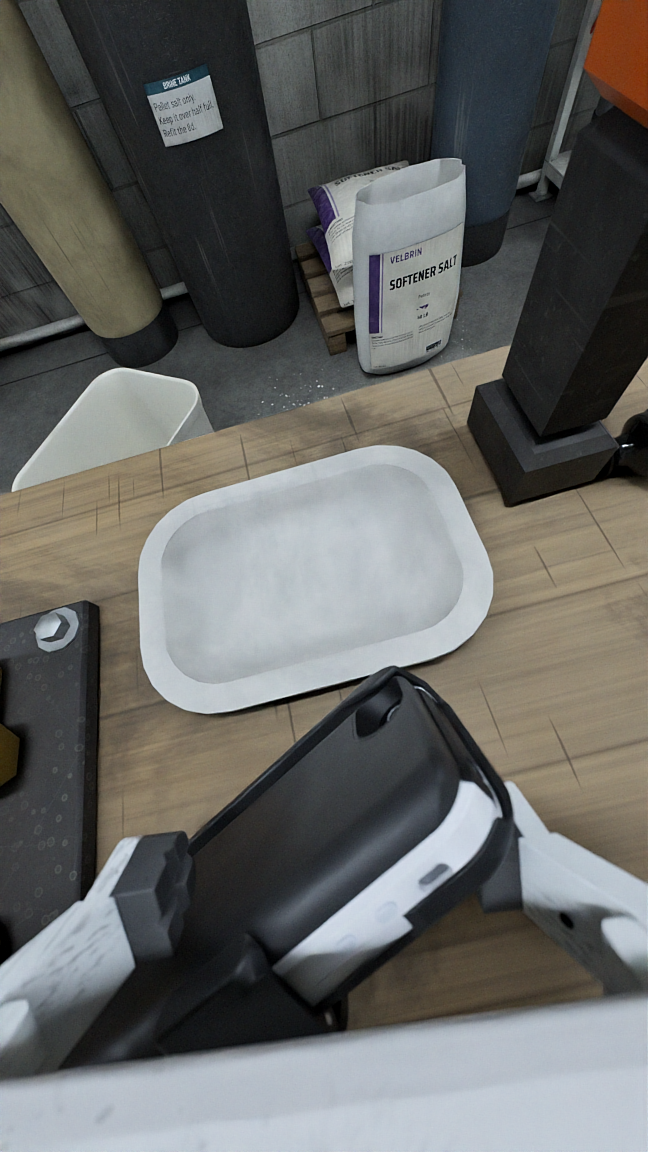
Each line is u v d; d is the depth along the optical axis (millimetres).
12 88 991
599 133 110
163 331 1621
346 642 182
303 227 1687
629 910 60
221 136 1068
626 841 147
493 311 1486
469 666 179
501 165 1332
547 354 154
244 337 1569
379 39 1285
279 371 1533
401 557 201
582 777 157
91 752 185
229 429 261
